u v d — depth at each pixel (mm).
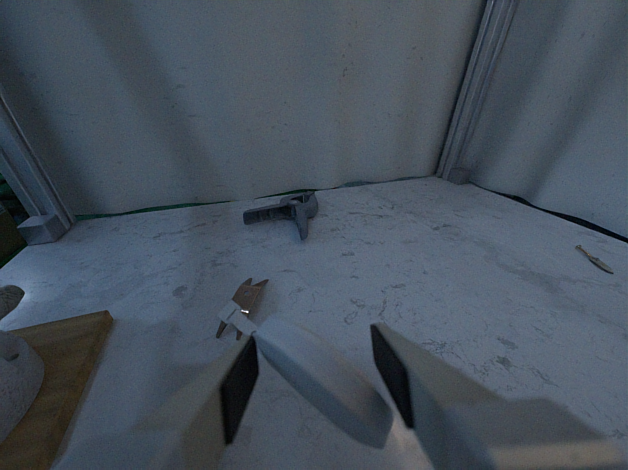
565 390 208
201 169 506
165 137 468
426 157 686
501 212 508
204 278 329
